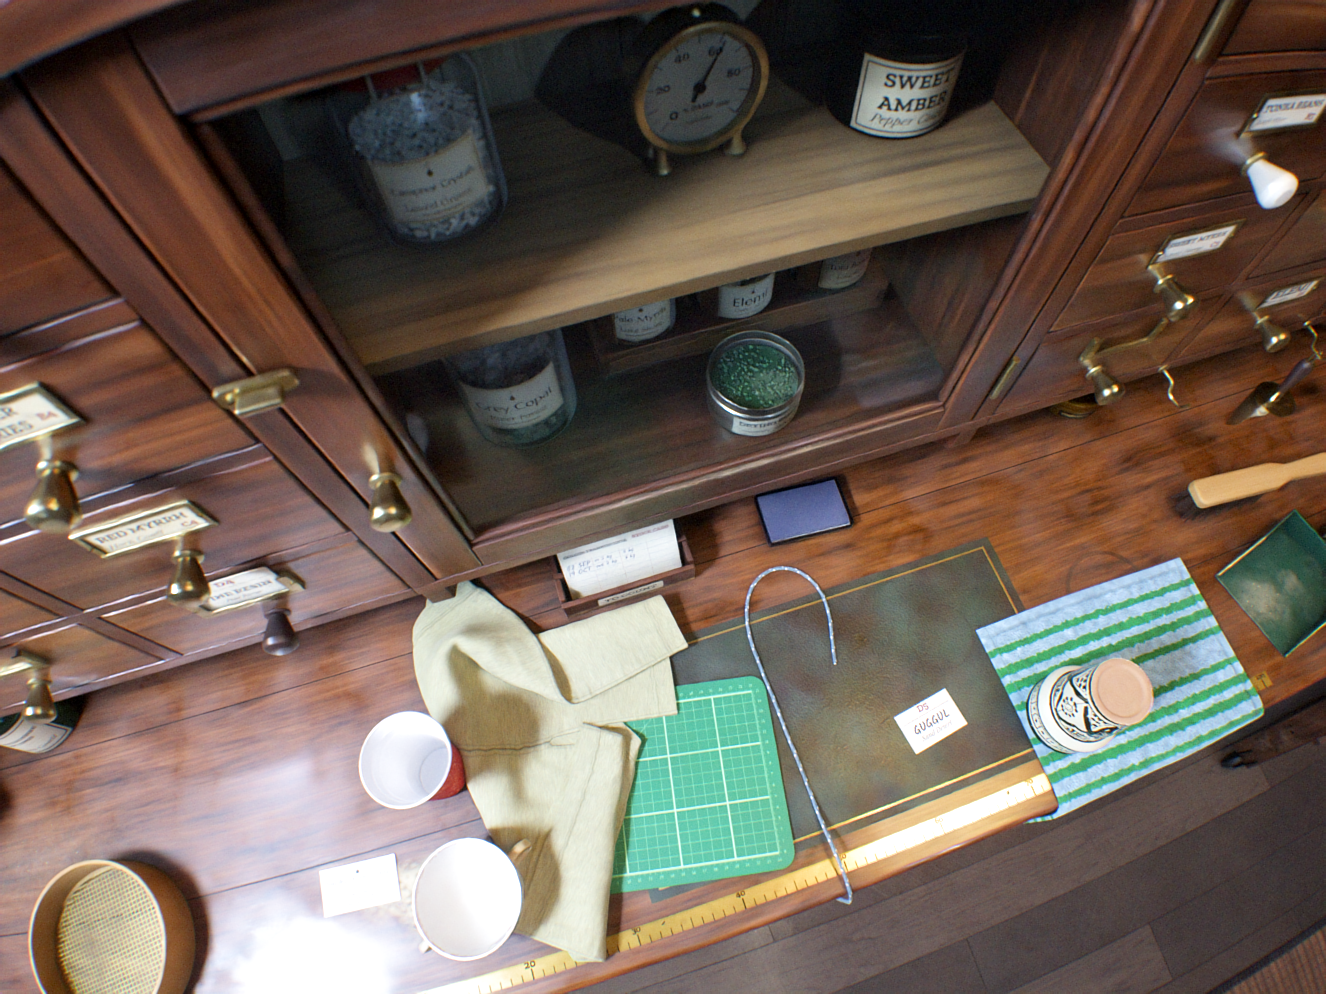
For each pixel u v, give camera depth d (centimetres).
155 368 29.0
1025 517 81.4
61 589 40.2
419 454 41.5
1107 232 42.7
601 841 64.7
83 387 28.3
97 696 72.9
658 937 63.5
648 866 66.0
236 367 30.6
